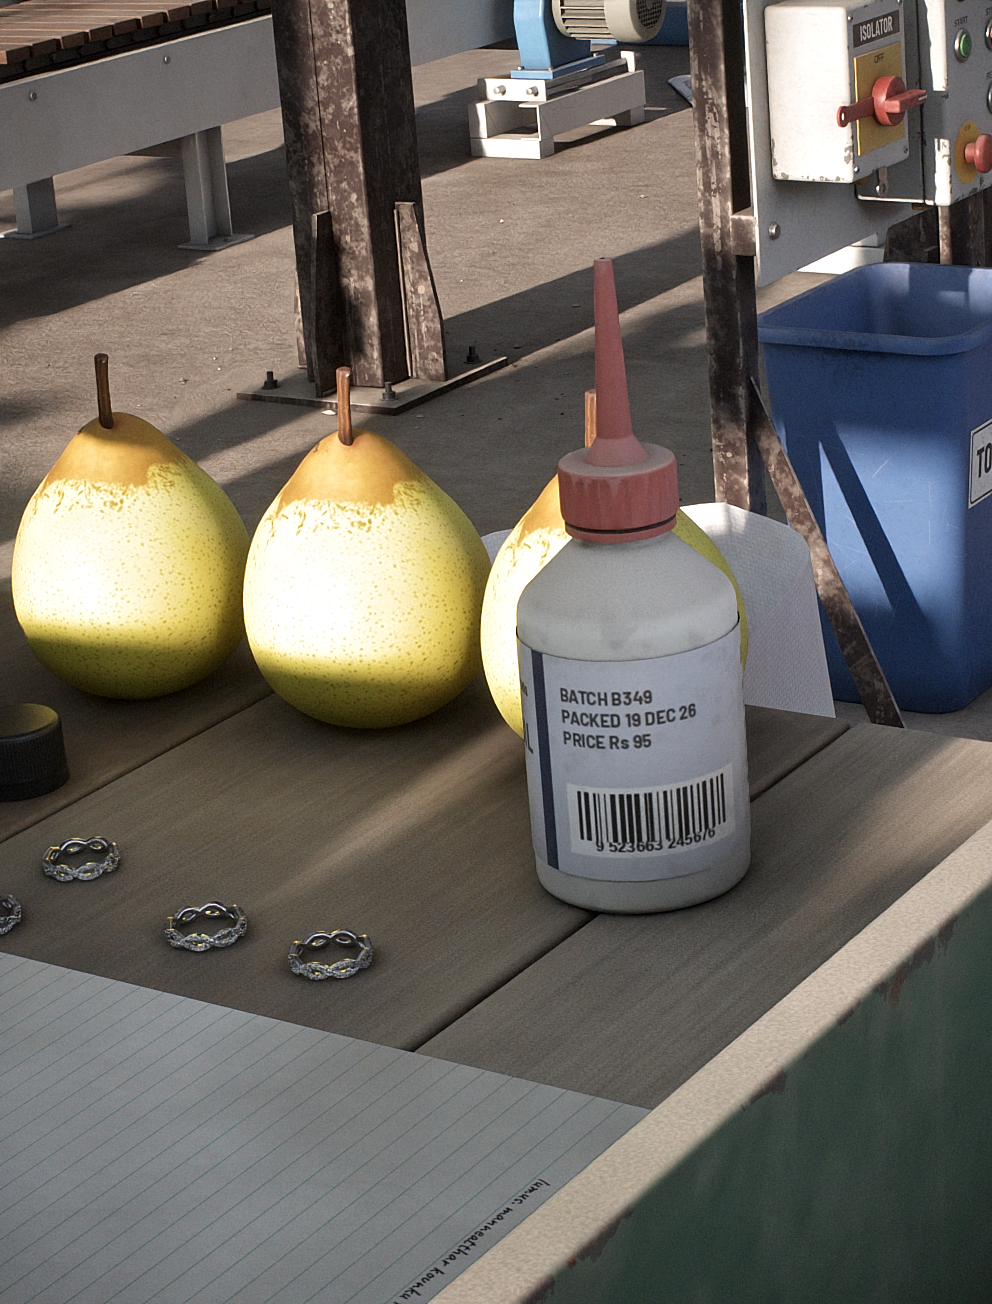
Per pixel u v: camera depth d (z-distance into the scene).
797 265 3.050
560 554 0.760
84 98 5.535
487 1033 0.710
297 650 0.877
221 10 5.907
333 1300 0.604
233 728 0.914
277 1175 0.653
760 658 1.360
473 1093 0.682
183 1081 0.698
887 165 2.994
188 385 4.869
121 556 0.912
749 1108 0.462
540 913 0.771
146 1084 0.698
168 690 0.936
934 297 3.390
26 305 5.532
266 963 0.756
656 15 6.509
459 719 0.906
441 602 0.877
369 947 0.749
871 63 2.935
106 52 5.651
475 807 0.841
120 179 6.673
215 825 0.843
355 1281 0.610
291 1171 0.655
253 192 6.397
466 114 7.113
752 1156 0.465
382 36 4.573
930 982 0.512
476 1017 0.718
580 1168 0.646
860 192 3.130
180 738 0.912
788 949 0.740
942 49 3.026
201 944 0.765
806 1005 0.488
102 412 0.926
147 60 5.668
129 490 0.919
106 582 0.911
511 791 0.850
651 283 5.292
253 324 5.238
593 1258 0.427
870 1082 0.497
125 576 0.911
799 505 3.080
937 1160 0.524
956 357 3.088
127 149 5.652
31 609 0.924
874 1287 0.508
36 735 0.870
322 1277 0.612
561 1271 0.420
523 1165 0.649
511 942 0.756
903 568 3.198
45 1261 0.627
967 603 3.215
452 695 0.897
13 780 0.870
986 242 4.034
